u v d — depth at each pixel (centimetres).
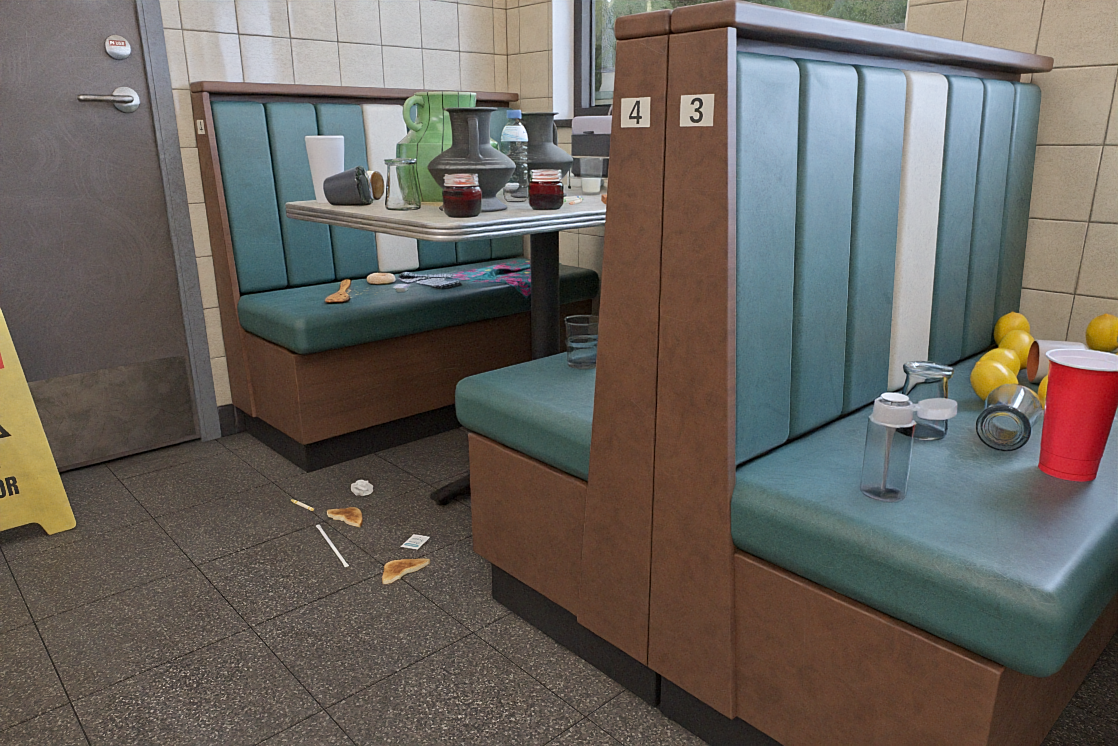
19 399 182.0
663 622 117.7
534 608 148.0
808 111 104.3
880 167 119.8
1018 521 92.5
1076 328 169.8
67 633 148.4
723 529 105.2
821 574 95.8
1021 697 91.9
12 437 180.8
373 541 181.4
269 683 134.5
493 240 286.0
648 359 109.0
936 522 92.4
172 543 181.0
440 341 234.9
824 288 114.1
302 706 129.0
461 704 129.2
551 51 270.0
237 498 203.4
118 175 211.7
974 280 152.4
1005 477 104.3
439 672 137.0
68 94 200.2
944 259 141.3
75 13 197.5
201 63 218.5
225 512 195.9
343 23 243.3
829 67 106.5
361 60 249.8
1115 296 163.3
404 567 168.1
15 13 189.5
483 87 283.1
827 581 95.7
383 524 189.3
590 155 221.9
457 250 276.4
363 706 128.9
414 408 233.8
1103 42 156.2
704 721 119.8
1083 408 99.7
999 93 146.4
